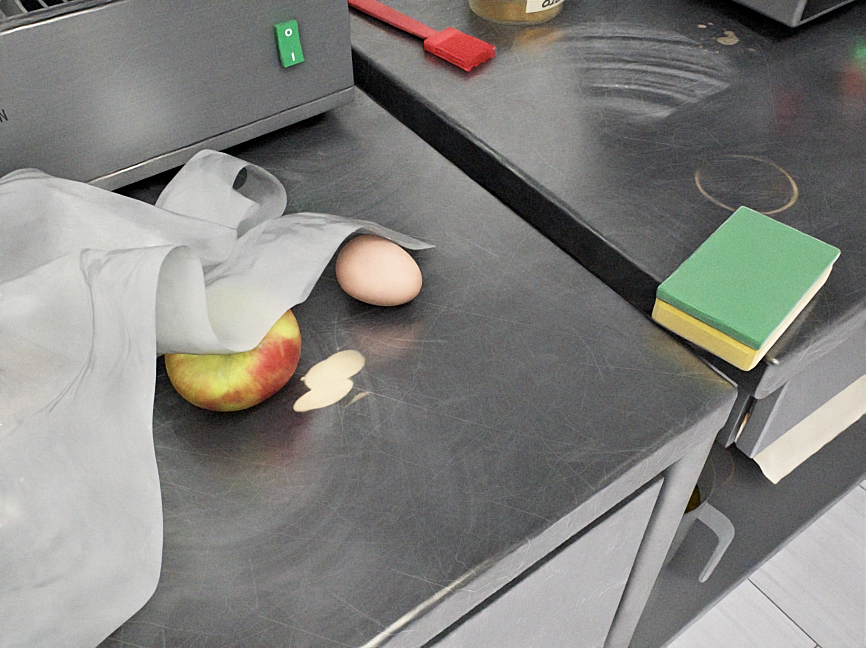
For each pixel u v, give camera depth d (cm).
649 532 77.9
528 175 64.1
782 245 53.9
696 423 48.3
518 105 70.8
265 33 59.5
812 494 119.8
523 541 42.7
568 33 79.5
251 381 44.3
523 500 44.2
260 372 44.3
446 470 45.4
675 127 68.6
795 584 137.0
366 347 51.6
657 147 66.6
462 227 59.7
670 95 72.0
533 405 48.6
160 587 40.8
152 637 39.1
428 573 41.3
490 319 53.4
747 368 50.0
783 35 79.2
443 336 52.3
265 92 62.4
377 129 68.2
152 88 56.8
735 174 64.2
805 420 119.6
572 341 52.1
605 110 70.3
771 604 134.6
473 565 41.6
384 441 46.7
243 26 58.1
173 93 57.9
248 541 42.4
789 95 72.0
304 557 41.8
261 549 42.1
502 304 54.3
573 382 49.8
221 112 61.1
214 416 47.9
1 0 72.4
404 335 52.4
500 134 67.8
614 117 69.6
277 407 48.4
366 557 41.9
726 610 133.8
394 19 79.4
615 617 91.5
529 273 56.4
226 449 46.3
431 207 61.2
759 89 72.6
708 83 73.3
